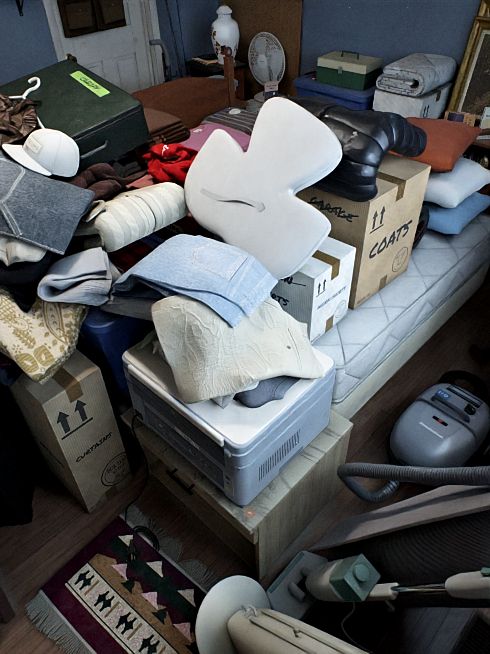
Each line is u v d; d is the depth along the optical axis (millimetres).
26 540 1913
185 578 1778
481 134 2975
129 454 2186
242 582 1620
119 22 3671
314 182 1610
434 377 2476
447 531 1193
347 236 1807
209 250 1506
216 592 1573
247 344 1430
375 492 1914
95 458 1846
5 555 1873
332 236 1859
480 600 1213
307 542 1875
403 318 1979
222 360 1397
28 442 2004
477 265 2438
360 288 1920
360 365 1853
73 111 2041
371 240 1800
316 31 3678
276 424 1424
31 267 1558
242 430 1378
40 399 1561
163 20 3877
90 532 1928
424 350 2619
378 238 1832
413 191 1855
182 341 1411
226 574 1797
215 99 3241
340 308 1881
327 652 1159
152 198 1783
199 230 1986
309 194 1841
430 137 2216
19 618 1713
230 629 1492
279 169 1622
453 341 2664
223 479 1495
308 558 1798
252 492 1514
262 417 1410
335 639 1203
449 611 1693
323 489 1863
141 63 3992
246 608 1538
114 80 3890
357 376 1883
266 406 1439
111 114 1998
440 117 3224
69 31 3444
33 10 3207
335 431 1734
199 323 1387
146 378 1538
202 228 1976
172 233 2143
